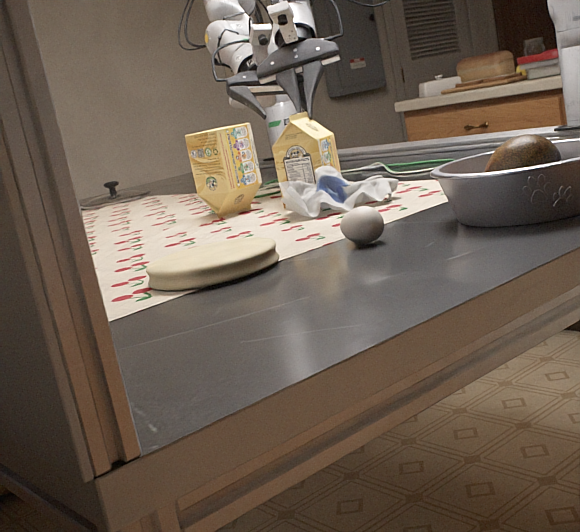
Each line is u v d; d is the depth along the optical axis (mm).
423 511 1932
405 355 582
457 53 5092
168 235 1293
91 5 3560
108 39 3616
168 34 3804
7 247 418
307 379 525
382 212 1107
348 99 4530
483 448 2186
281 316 683
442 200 1109
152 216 1603
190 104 3893
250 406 497
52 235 420
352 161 1938
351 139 4556
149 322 752
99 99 3600
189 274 843
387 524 1906
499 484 1986
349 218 903
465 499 1949
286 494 2146
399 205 1138
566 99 1497
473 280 677
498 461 2100
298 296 739
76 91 3531
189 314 752
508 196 840
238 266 850
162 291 874
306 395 524
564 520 1783
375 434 580
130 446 445
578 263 719
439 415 2448
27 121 410
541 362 2704
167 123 3818
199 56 3914
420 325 591
